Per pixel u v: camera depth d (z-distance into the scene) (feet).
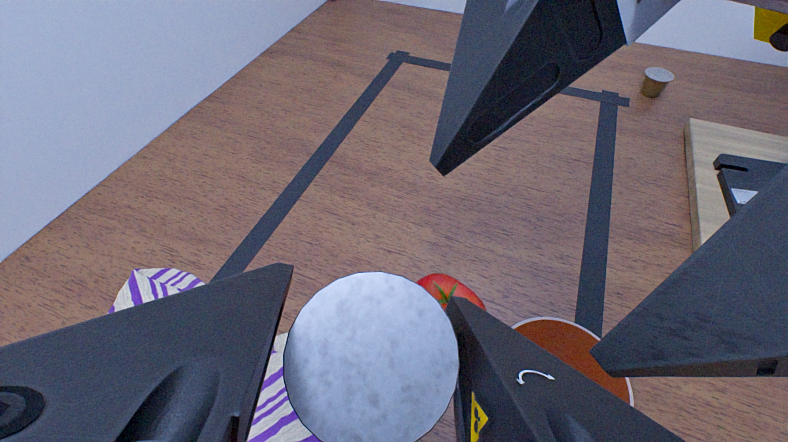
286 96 1.817
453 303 0.330
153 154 1.567
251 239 1.294
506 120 0.361
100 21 1.313
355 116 1.714
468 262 1.231
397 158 1.540
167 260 1.245
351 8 2.410
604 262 1.226
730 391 0.982
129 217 1.360
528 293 1.160
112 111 1.436
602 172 1.480
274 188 1.442
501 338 0.282
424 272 1.209
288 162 1.531
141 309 0.206
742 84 1.848
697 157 1.450
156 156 1.560
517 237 1.291
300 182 1.460
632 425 0.218
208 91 1.820
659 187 1.429
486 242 1.279
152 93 1.563
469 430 0.257
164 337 0.189
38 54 1.181
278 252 1.261
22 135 1.203
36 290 1.180
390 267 1.222
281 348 1.017
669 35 2.033
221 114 1.733
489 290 1.168
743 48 1.954
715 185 1.359
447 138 0.354
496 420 0.224
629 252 1.250
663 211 1.357
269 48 2.103
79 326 0.181
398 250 1.262
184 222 1.343
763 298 0.165
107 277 1.207
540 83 0.349
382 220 1.342
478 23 0.349
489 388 0.240
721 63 1.968
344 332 0.268
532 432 0.190
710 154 1.460
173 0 1.532
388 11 2.379
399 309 0.274
